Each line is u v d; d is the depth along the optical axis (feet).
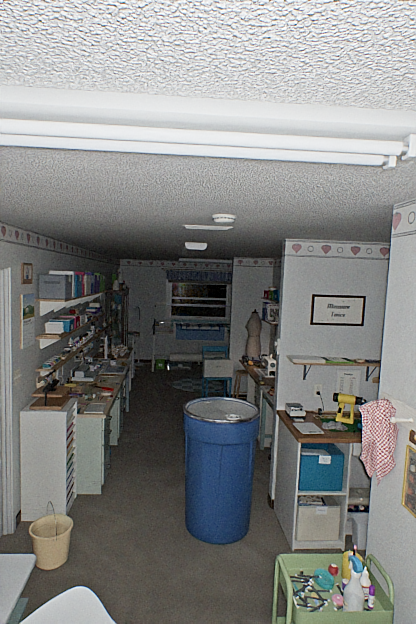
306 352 11.645
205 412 10.560
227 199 5.941
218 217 7.391
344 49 2.008
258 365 19.733
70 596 5.669
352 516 10.514
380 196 5.373
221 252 18.388
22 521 11.008
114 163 4.219
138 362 30.768
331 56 2.074
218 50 2.055
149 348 31.343
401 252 5.681
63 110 2.579
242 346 22.568
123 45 2.039
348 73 2.237
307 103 2.633
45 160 4.196
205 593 8.730
